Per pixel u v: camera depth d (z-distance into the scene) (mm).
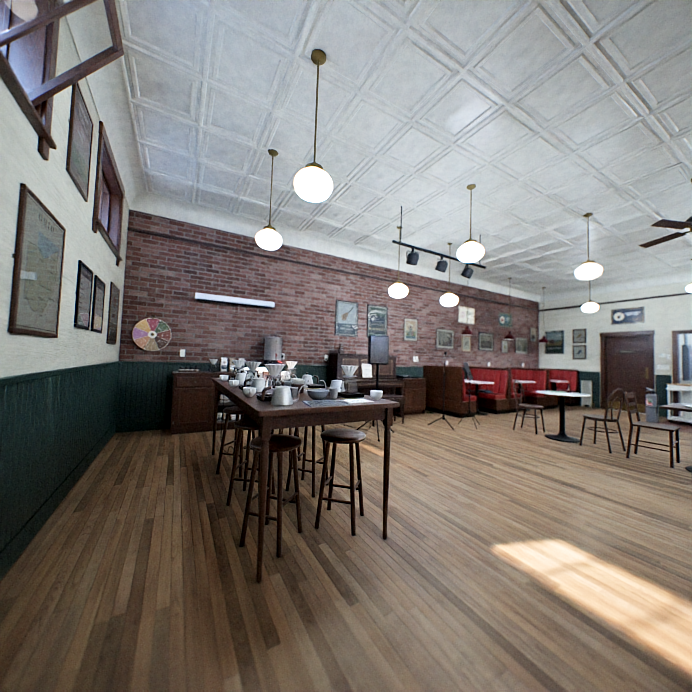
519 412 7392
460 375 6427
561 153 3357
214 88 2688
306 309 5915
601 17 2046
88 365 2836
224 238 5181
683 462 3841
